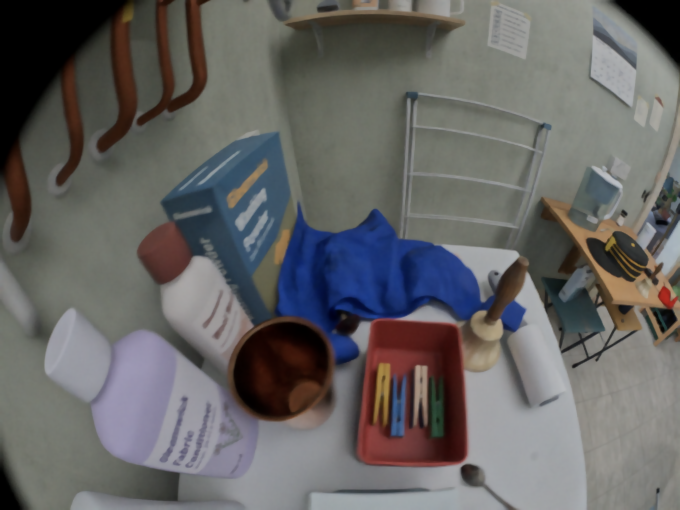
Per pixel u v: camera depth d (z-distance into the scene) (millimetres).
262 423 271
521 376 283
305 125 683
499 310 250
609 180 509
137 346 111
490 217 984
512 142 668
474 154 753
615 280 561
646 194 606
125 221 181
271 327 222
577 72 335
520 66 417
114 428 80
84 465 93
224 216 189
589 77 324
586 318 830
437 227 1056
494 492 215
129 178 167
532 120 569
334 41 426
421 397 267
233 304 248
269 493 222
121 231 178
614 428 905
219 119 314
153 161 199
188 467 139
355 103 624
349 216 1023
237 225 213
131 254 202
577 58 280
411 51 455
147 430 101
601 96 365
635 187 628
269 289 305
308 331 224
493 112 599
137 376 102
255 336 217
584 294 910
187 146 258
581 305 871
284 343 247
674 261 874
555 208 790
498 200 907
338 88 575
